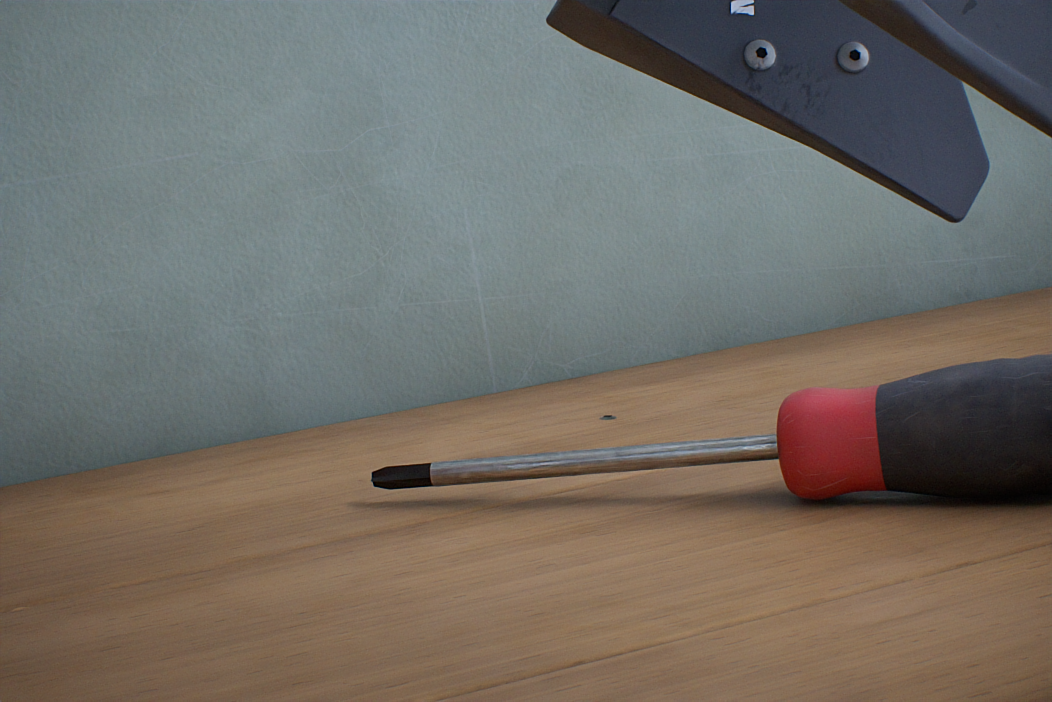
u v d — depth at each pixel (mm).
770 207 824
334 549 607
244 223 733
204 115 723
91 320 713
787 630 516
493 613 544
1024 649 491
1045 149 879
